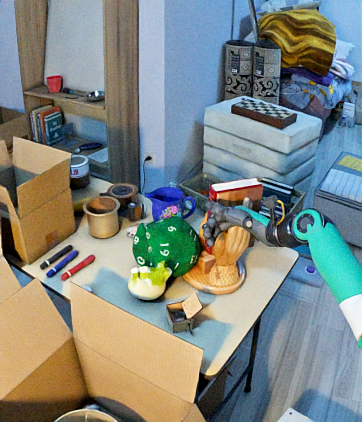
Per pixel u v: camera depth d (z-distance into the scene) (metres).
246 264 1.187
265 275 1.146
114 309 0.884
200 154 3.237
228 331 0.973
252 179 1.067
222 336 0.959
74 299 0.955
